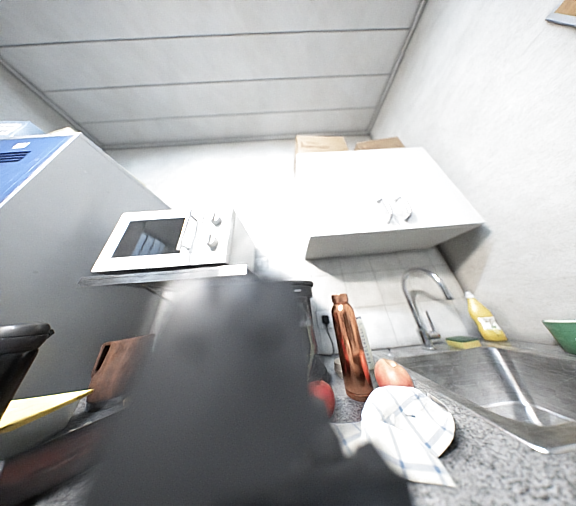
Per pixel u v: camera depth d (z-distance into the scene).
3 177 0.390
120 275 0.426
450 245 0.806
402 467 0.175
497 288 0.630
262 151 1.354
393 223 0.603
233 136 1.407
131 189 0.650
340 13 0.852
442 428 0.209
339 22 0.879
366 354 0.478
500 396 0.469
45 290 0.396
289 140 1.432
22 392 0.346
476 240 0.691
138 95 1.097
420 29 0.873
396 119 1.112
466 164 0.708
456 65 0.714
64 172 0.450
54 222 0.422
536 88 0.495
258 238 0.925
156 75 1.014
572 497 0.137
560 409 0.391
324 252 0.767
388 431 0.203
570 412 0.376
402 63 1.018
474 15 0.633
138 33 0.858
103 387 0.369
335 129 1.422
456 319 0.692
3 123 0.605
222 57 0.967
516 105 0.542
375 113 1.317
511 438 0.202
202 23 0.846
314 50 0.970
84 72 0.973
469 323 0.683
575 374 0.370
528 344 0.518
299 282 0.454
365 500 0.050
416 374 0.399
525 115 0.523
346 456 0.069
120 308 0.569
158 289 0.638
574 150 0.437
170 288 0.635
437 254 0.849
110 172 0.574
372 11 0.853
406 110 1.018
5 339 0.216
